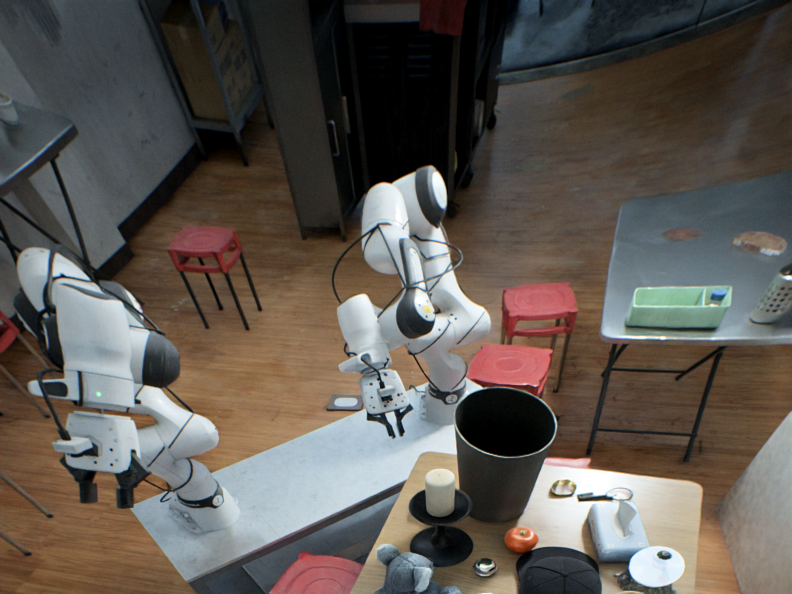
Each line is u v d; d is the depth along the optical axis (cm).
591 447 247.4
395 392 124.4
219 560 156.5
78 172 360.4
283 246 396.2
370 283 358.3
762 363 279.4
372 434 184.9
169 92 449.3
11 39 356.8
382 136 373.7
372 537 200.0
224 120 457.6
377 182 392.5
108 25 410.2
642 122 440.2
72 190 356.2
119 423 84.6
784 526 177.0
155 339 91.1
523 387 212.6
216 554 158.0
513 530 126.5
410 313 122.4
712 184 383.7
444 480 108.1
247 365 313.0
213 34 441.7
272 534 161.2
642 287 194.8
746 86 434.6
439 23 338.8
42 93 365.4
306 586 161.5
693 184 387.6
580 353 297.0
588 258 354.7
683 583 121.6
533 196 408.3
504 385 213.1
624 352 294.5
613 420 263.3
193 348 327.0
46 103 366.4
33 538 243.6
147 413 132.1
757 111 416.8
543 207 398.1
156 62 440.9
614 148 428.8
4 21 355.9
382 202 128.4
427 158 376.1
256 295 338.2
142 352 89.9
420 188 132.6
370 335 124.6
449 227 394.7
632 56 486.6
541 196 407.0
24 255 101.7
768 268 192.3
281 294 357.8
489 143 459.1
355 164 390.2
